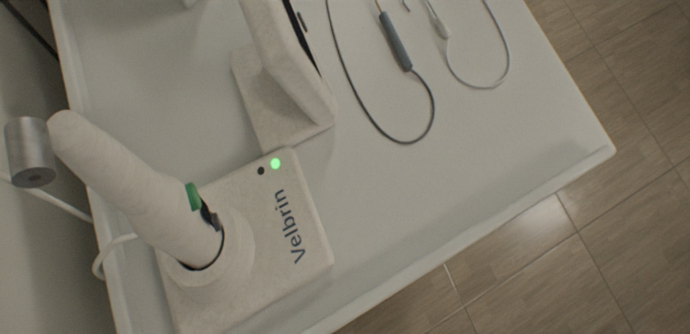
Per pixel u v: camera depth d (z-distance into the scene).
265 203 0.283
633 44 1.455
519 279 1.153
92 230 0.417
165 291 0.265
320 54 0.347
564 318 1.128
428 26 0.364
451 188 0.316
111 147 0.123
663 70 1.428
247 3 0.225
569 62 1.409
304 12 0.359
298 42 0.230
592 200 1.248
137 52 0.334
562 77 0.357
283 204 0.283
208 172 0.306
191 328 0.254
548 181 0.303
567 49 1.427
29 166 0.095
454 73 0.348
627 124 1.346
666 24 1.497
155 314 0.271
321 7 0.362
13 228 0.295
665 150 1.324
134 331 0.253
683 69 1.436
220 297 0.254
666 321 1.146
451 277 1.141
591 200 1.248
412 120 0.333
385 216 0.305
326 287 0.285
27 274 0.293
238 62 0.322
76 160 0.113
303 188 0.289
